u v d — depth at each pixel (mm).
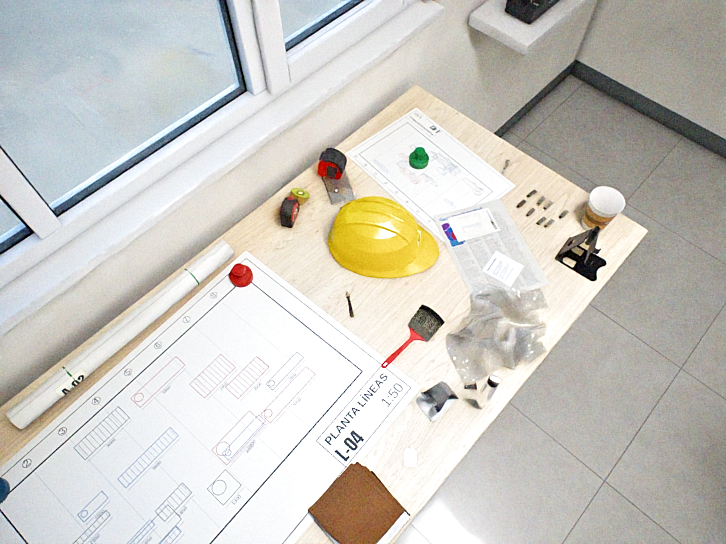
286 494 1198
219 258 1448
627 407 2217
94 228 1241
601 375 2283
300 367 1343
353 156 1681
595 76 3087
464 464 2102
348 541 1137
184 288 1405
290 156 1608
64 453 1238
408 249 1430
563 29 2671
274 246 1518
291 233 1540
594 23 2895
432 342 1380
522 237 1539
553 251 1517
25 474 1216
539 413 2202
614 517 2014
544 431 2167
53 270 1186
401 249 1414
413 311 1422
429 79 1960
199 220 1472
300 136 1585
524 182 1637
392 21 1612
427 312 1382
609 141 2931
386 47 1556
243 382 1323
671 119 2940
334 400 1303
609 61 2973
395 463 1234
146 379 1325
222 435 1260
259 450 1244
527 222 1565
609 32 2871
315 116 1581
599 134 2956
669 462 2113
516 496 2047
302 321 1404
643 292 2479
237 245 1519
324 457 1238
